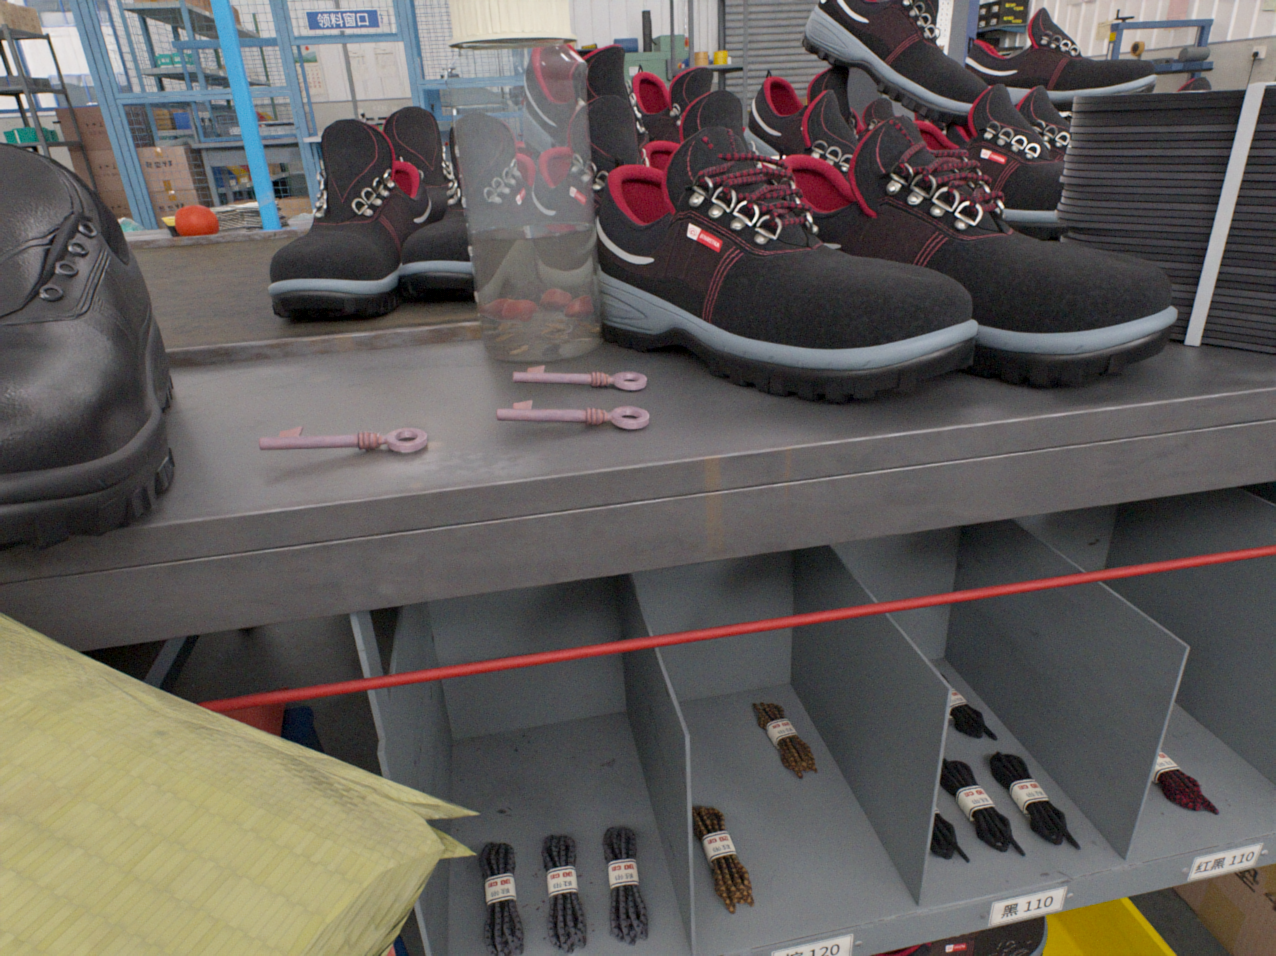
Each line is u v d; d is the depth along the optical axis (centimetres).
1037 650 69.4
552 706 78.3
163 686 119.6
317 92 878.0
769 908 59.7
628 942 56.7
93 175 733.9
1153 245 52.1
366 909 20.9
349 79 743.7
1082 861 62.1
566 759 74.7
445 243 71.9
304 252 66.9
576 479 38.4
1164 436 44.0
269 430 45.8
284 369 57.6
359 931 20.3
